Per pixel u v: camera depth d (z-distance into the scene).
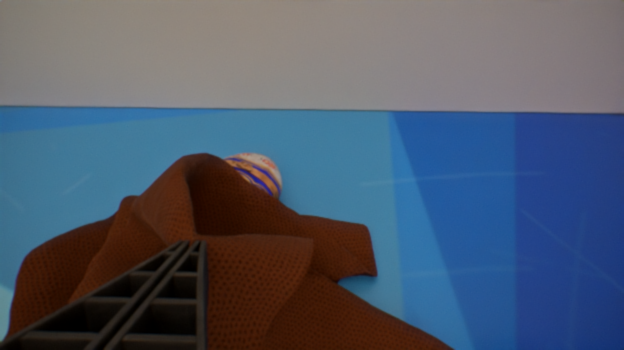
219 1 0.256
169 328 0.102
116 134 0.303
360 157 0.296
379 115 0.328
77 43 0.277
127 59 0.288
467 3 0.260
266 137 0.307
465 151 0.304
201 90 0.311
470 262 0.241
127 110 0.322
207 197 0.231
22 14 0.260
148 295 0.108
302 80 0.306
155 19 0.265
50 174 0.276
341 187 0.277
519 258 0.244
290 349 0.197
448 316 0.219
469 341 0.211
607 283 0.235
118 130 0.306
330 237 0.235
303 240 0.191
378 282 0.231
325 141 0.306
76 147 0.293
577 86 0.316
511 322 0.218
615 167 0.298
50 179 0.273
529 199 0.275
